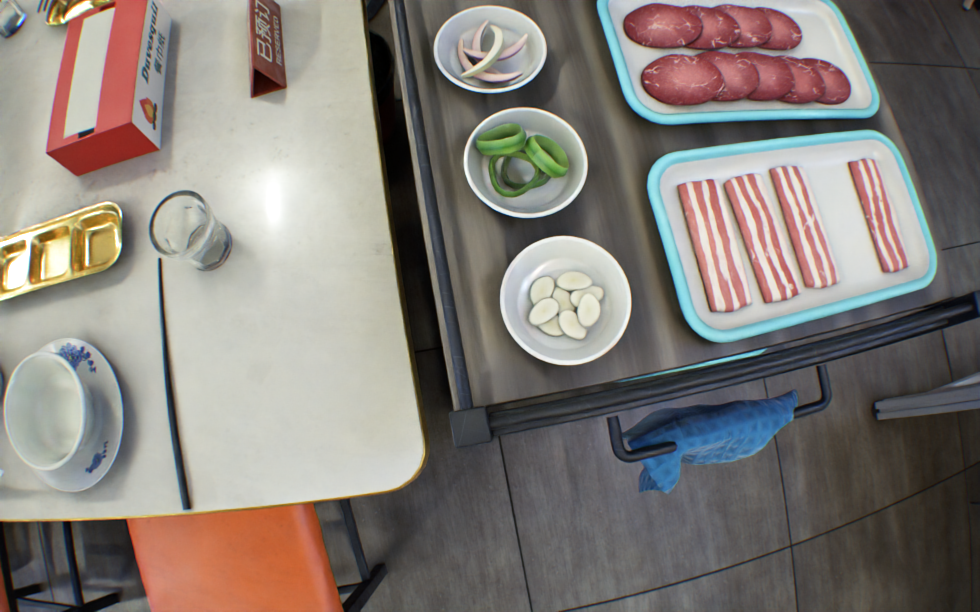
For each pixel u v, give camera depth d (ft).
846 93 1.455
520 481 3.979
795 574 3.797
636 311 1.345
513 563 3.858
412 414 1.652
